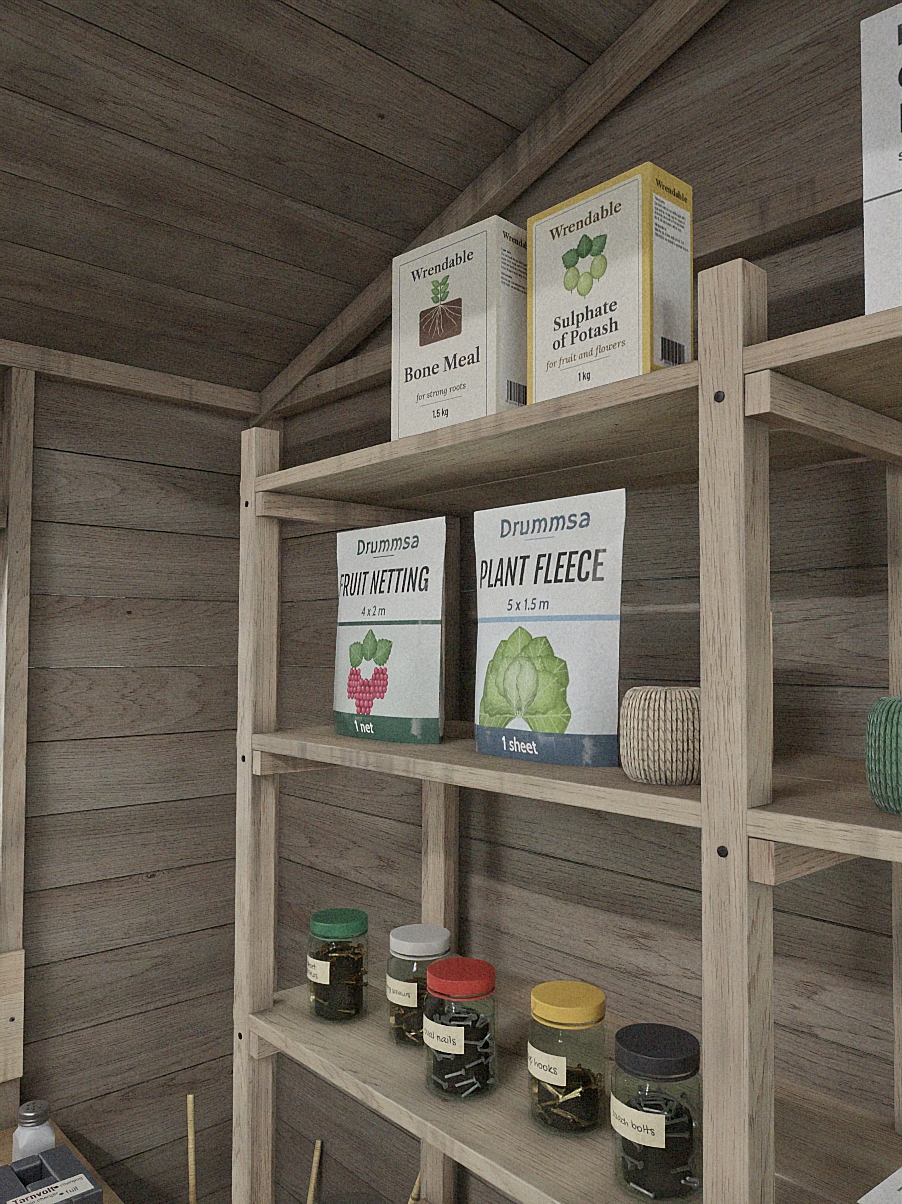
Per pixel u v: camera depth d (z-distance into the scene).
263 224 1.265
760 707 0.598
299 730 1.102
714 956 0.597
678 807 0.622
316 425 1.633
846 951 0.895
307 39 1.001
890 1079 0.860
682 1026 1.032
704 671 0.608
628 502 1.110
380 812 1.460
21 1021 1.371
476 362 0.847
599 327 0.736
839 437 0.652
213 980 1.639
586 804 0.682
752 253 0.986
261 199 1.219
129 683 1.551
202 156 1.129
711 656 0.605
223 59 1.004
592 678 0.786
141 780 1.561
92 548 1.515
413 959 0.956
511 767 0.776
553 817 1.186
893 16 0.560
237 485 1.697
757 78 0.995
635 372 0.708
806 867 0.597
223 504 1.677
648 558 1.085
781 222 0.922
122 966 1.530
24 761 1.395
